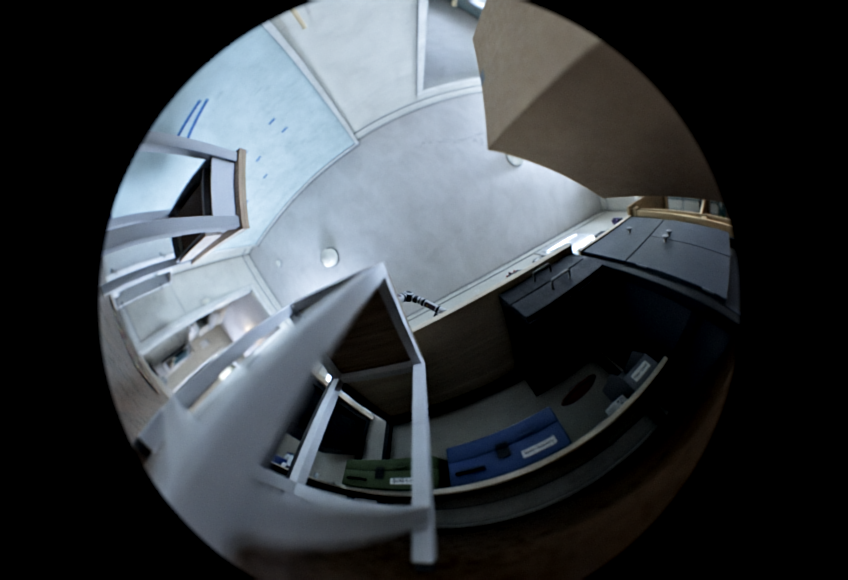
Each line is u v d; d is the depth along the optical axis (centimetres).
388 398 87.5
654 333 20.7
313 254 210.6
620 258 31.4
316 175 158.4
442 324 66.0
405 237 208.0
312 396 80.2
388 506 16.5
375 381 80.5
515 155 30.0
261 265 209.5
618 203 124.7
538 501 23.2
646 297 23.1
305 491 17.9
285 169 110.3
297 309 46.6
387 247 212.9
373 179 172.4
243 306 241.8
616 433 23.4
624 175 14.0
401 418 93.3
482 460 33.0
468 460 35.1
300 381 9.1
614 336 43.6
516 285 58.5
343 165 159.6
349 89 61.3
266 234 188.3
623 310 35.8
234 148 41.4
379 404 90.7
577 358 51.2
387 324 53.6
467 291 220.0
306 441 32.9
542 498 23.3
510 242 210.5
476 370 78.6
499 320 66.1
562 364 51.4
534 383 57.2
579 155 18.3
